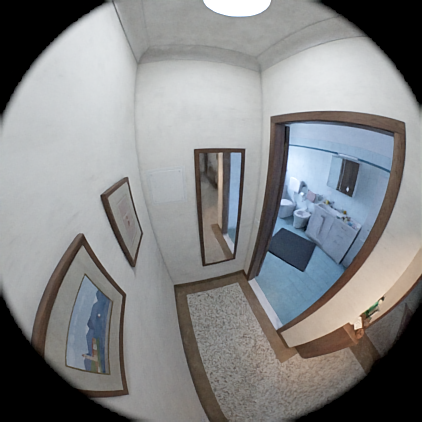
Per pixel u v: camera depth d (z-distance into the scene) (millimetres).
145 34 252
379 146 818
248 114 981
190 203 1208
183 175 1077
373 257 275
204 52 588
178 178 1072
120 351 155
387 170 771
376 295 179
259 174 1277
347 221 1630
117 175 549
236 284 1771
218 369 644
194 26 277
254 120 1018
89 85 180
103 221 390
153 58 530
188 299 1542
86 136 265
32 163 72
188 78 720
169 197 1120
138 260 676
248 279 1793
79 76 110
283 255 2198
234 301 1510
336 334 354
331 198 2206
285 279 1736
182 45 477
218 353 843
